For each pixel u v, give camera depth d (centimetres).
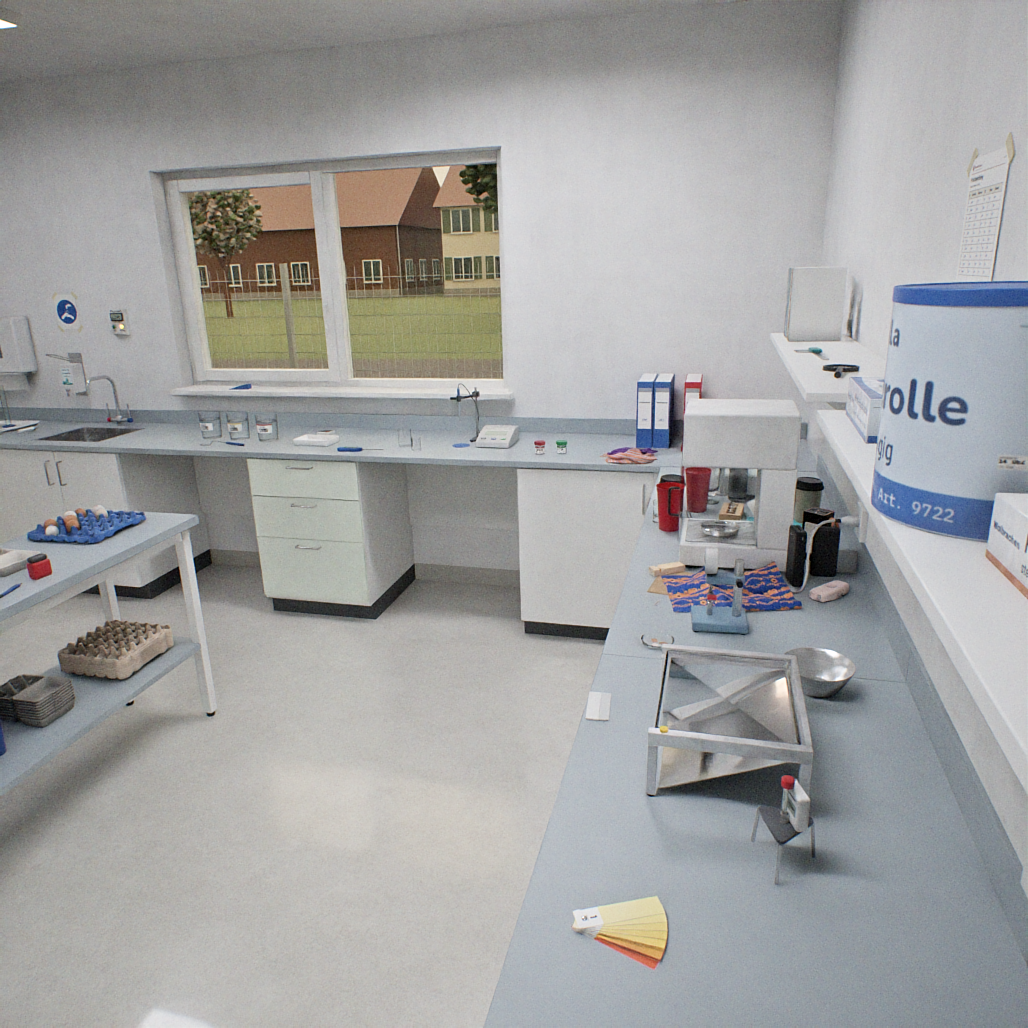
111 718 323.7
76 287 460.1
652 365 389.3
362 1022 189.4
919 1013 90.5
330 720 317.5
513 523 430.8
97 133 427.7
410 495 441.7
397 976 201.5
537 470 353.7
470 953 207.6
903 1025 89.1
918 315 73.6
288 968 204.7
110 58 392.8
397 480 426.4
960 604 60.5
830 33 329.8
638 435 367.0
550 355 400.8
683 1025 89.9
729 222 361.2
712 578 183.5
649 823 122.5
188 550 302.1
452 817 259.2
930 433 74.2
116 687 280.1
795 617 191.2
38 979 203.7
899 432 77.6
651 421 363.6
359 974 202.4
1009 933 100.7
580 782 132.7
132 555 268.8
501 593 436.2
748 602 197.2
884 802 125.6
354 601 399.9
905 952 98.4
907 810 123.6
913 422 75.7
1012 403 69.1
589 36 353.1
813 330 253.2
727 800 127.1
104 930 218.4
